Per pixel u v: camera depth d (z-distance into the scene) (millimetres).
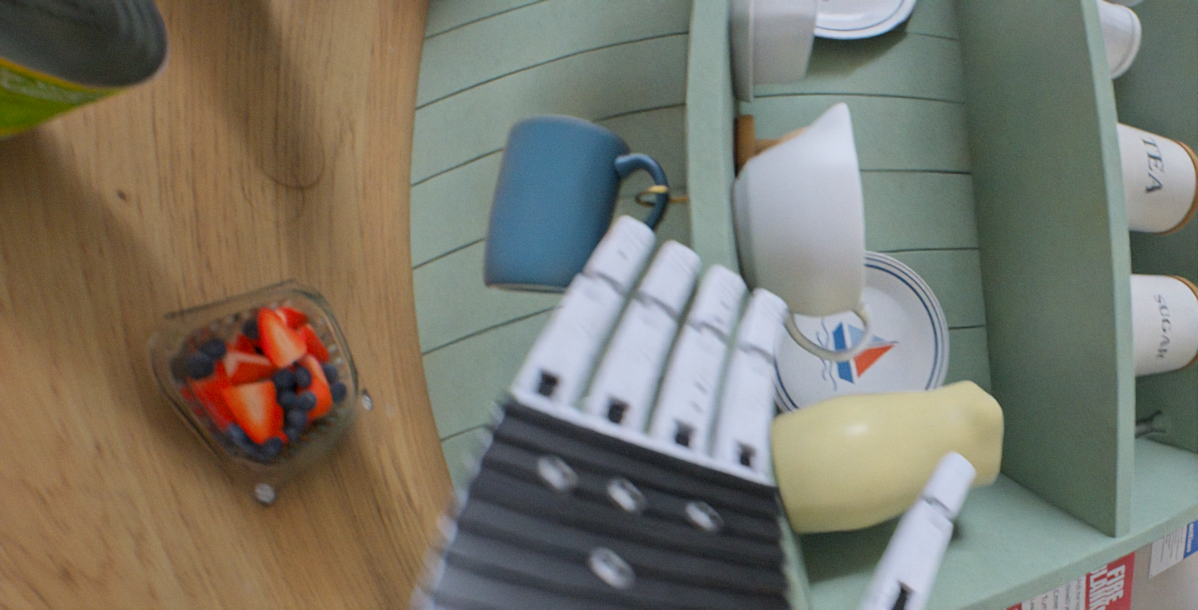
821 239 239
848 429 286
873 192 408
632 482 74
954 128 426
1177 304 392
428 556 196
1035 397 443
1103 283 316
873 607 118
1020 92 333
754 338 141
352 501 114
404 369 185
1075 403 385
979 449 332
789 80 258
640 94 267
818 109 356
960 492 177
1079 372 370
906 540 146
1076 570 351
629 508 69
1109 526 376
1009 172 386
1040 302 397
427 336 209
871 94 375
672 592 67
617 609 57
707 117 162
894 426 302
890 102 386
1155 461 544
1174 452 568
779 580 88
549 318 285
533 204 130
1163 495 445
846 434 284
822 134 229
